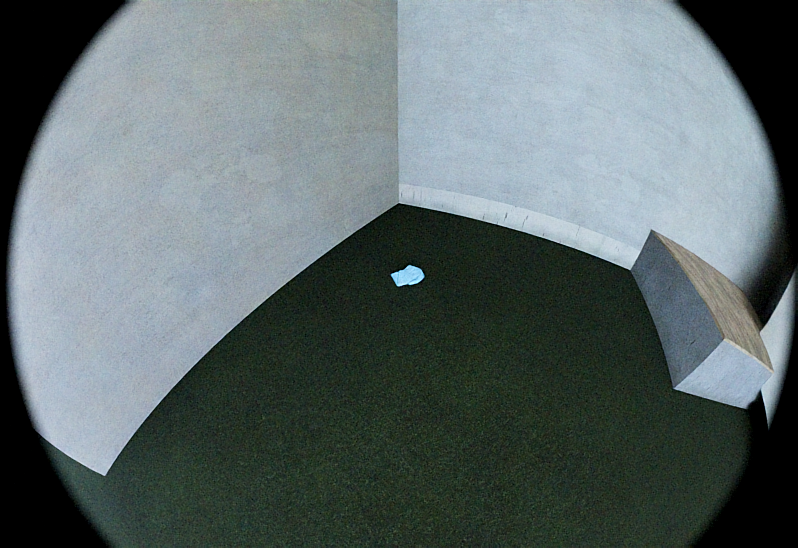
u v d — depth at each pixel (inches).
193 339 33.61
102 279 14.72
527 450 25.13
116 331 17.72
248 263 42.94
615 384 30.36
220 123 25.95
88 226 10.73
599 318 44.05
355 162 63.47
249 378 34.17
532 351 38.94
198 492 16.22
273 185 42.26
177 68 13.12
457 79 55.73
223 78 21.45
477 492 21.47
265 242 45.54
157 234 23.15
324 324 44.93
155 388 25.11
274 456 24.47
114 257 16.41
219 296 38.05
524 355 38.41
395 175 87.07
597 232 62.28
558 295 50.97
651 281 45.71
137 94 9.78
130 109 10.16
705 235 32.39
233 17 14.11
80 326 10.60
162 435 21.05
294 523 17.19
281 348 39.87
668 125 26.20
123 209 16.12
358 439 28.01
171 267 27.05
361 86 51.34
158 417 23.35
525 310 47.40
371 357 39.20
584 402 29.25
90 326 12.62
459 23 41.22
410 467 24.95
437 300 50.35
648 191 43.23
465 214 86.12
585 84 36.96
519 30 35.29
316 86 39.49
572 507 16.29
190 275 31.02
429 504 20.74
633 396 27.24
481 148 67.80
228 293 39.98
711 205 26.02
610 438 22.81
